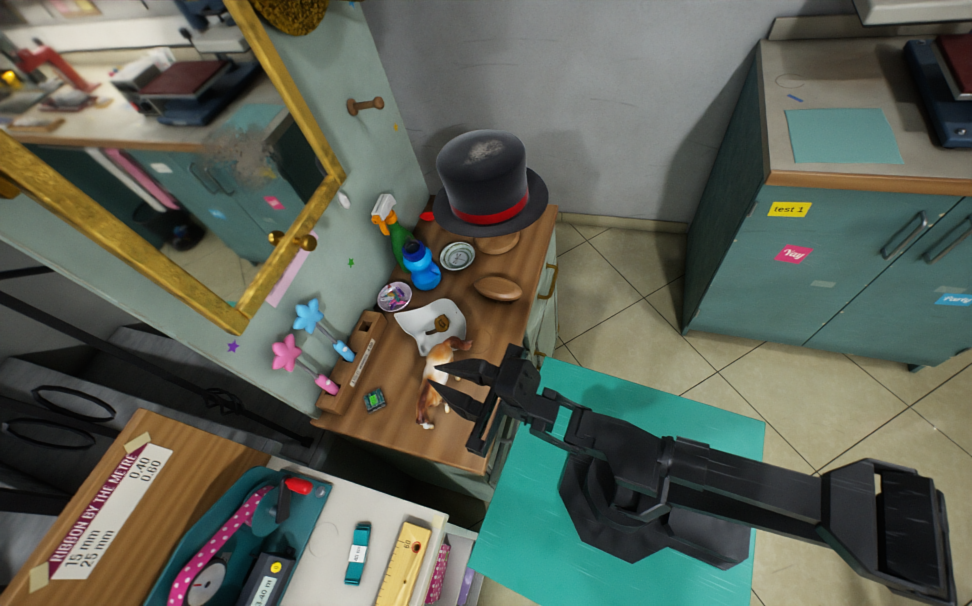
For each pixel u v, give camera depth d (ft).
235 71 1.610
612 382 2.684
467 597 4.229
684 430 2.448
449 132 6.304
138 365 1.987
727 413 2.458
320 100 2.436
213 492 2.231
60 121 1.147
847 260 3.745
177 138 1.447
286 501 2.118
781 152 3.266
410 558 2.112
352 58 2.640
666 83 4.795
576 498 2.324
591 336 5.934
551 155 6.119
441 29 5.018
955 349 4.307
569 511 2.295
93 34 1.184
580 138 5.736
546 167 6.334
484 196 2.792
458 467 2.579
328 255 2.725
